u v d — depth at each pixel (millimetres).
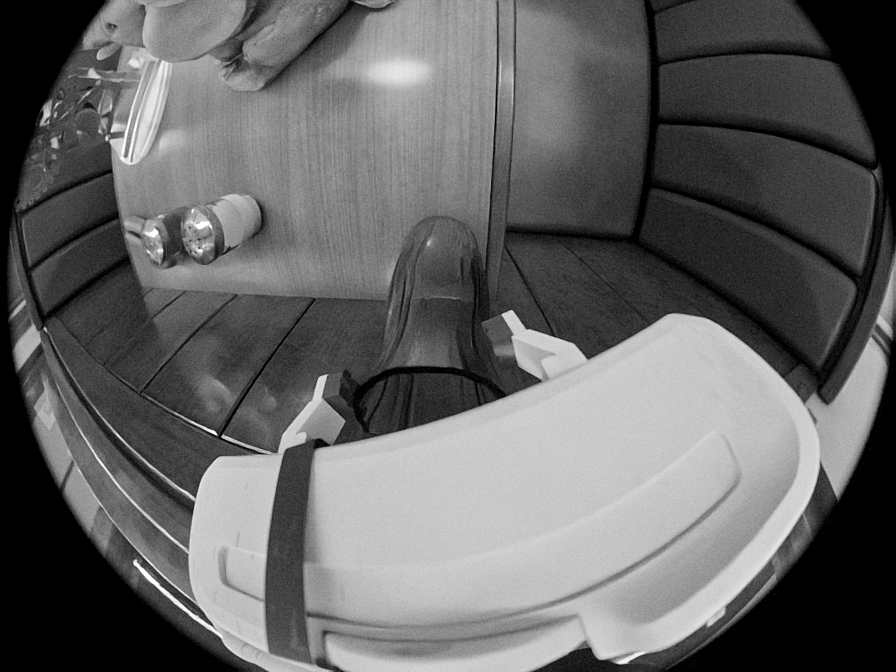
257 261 280
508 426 57
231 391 158
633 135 459
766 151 174
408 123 220
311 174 237
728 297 302
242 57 134
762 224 224
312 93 198
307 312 273
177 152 201
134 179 200
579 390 58
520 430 55
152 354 163
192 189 228
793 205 146
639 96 413
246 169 227
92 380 81
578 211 549
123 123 122
